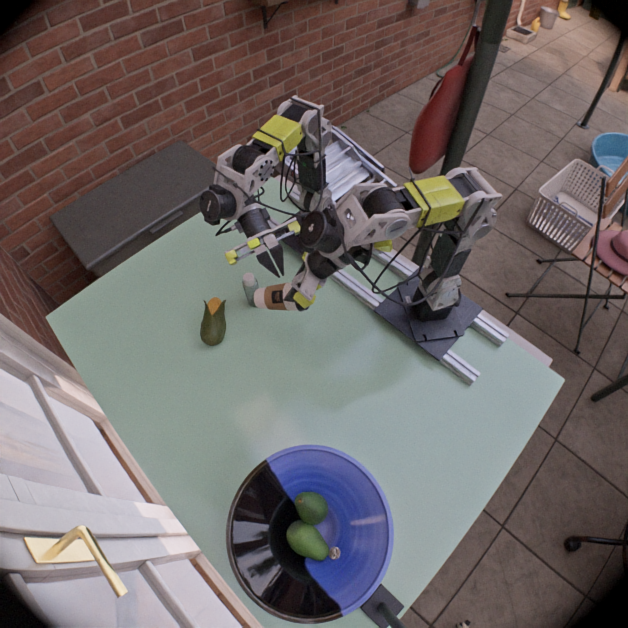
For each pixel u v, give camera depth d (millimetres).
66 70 1257
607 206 1199
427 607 1164
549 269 1847
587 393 1564
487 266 1970
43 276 1722
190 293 1016
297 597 573
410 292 946
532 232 2104
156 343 933
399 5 2349
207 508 724
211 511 720
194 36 1546
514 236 2087
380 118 2779
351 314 967
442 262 734
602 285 1887
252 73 1907
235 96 1924
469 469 752
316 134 756
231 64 1781
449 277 753
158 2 1336
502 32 642
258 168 657
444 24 2868
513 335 925
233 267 1063
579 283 1898
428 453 773
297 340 929
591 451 1424
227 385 868
